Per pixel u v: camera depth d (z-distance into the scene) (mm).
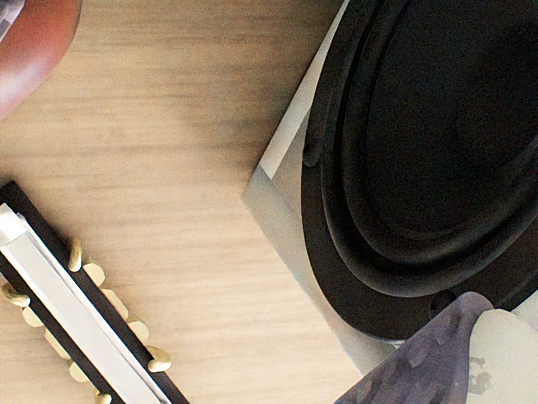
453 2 333
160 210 389
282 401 431
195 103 378
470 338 125
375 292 312
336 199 338
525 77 308
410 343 132
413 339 132
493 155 312
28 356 396
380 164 334
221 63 375
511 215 281
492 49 323
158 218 390
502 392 121
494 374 122
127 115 373
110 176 379
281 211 369
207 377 419
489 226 284
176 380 416
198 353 414
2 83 289
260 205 380
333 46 362
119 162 378
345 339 325
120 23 361
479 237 286
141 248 392
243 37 373
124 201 384
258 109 384
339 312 322
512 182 280
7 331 390
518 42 315
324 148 347
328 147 347
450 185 318
